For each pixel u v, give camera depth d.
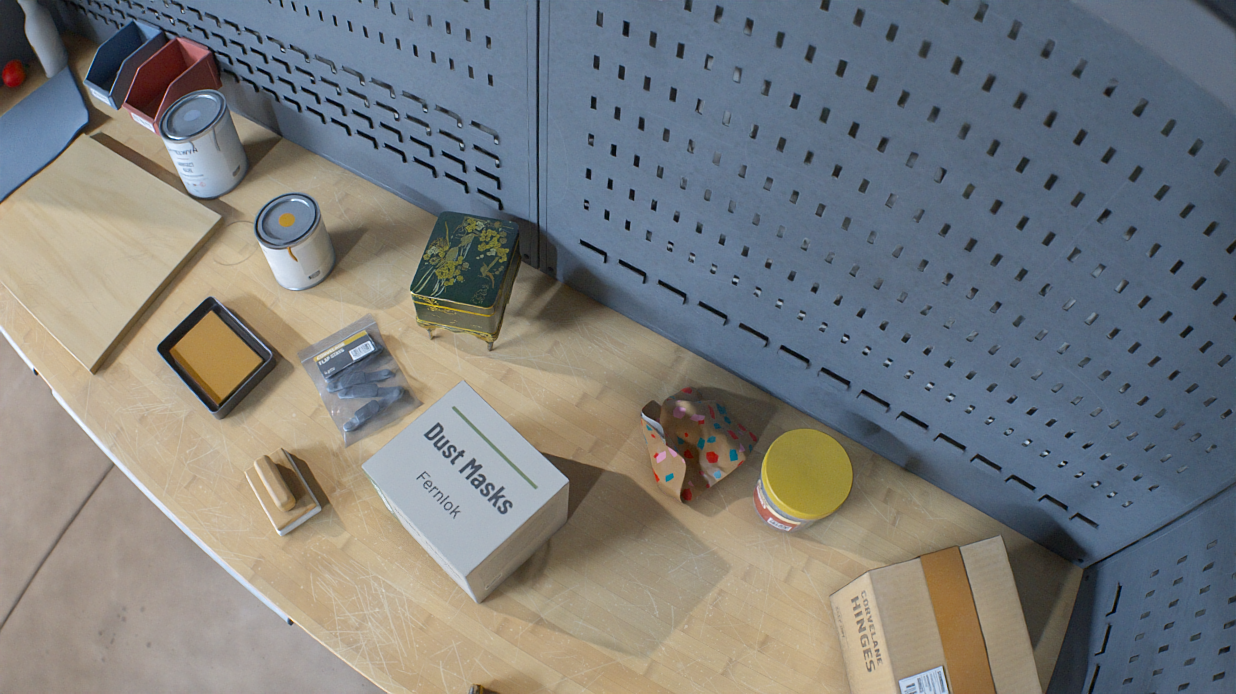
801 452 0.780
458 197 0.954
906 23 0.461
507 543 0.686
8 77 1.130
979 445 0.757
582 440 0.870
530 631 0.755
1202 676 0.454
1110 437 0.625
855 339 0.749
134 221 0.979
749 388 0.918
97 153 1.051
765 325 0.815
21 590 1.526
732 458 0.835
